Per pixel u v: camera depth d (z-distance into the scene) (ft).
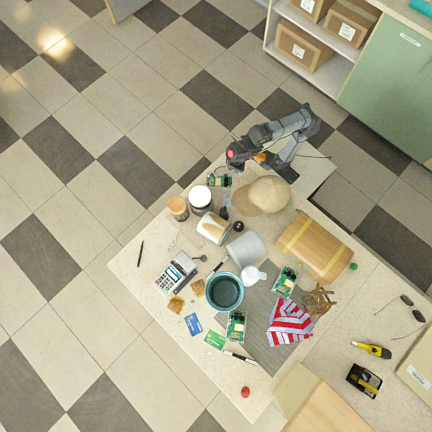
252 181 4.766
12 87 8.378
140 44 8.820
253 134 3.418
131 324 6.396
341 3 6.457
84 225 7.096
